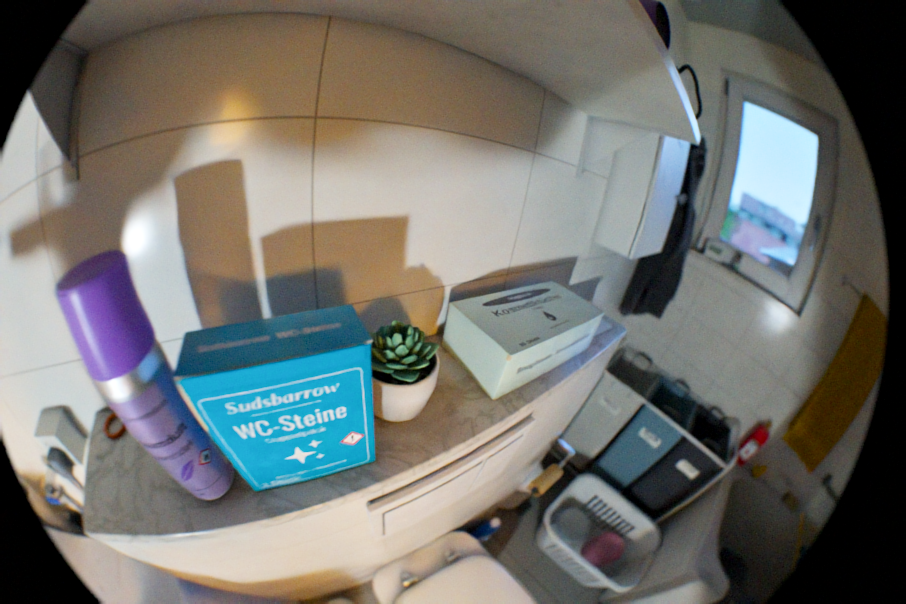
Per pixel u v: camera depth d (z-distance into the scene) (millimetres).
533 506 1080
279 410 149
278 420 152
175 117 129
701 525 459
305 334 155
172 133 134
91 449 110
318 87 187
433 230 333
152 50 80
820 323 328
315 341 152
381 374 265
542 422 438
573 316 376
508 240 418
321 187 237
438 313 408
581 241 557
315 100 192
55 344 99
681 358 959
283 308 271
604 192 527
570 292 448
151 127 119
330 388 162
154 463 149
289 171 213
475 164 318
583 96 291
